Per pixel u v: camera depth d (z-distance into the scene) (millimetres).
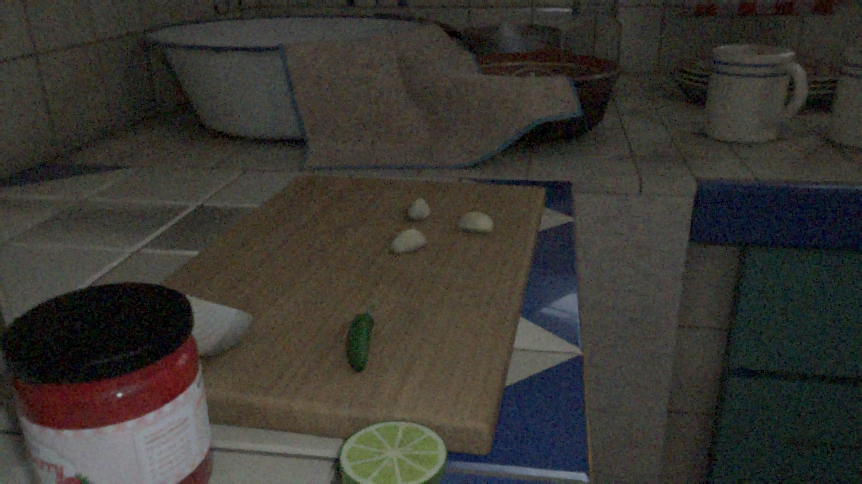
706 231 696
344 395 339
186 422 287
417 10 1260
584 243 721
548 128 789
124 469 273
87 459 268
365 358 357
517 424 347
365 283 449
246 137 849
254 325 402
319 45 751
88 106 839
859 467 790
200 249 551
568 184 686
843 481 799
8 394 377
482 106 744
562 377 384
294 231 532
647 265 720
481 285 445
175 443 284
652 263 719
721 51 836
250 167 749
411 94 792
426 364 362
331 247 503
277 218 557
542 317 445
